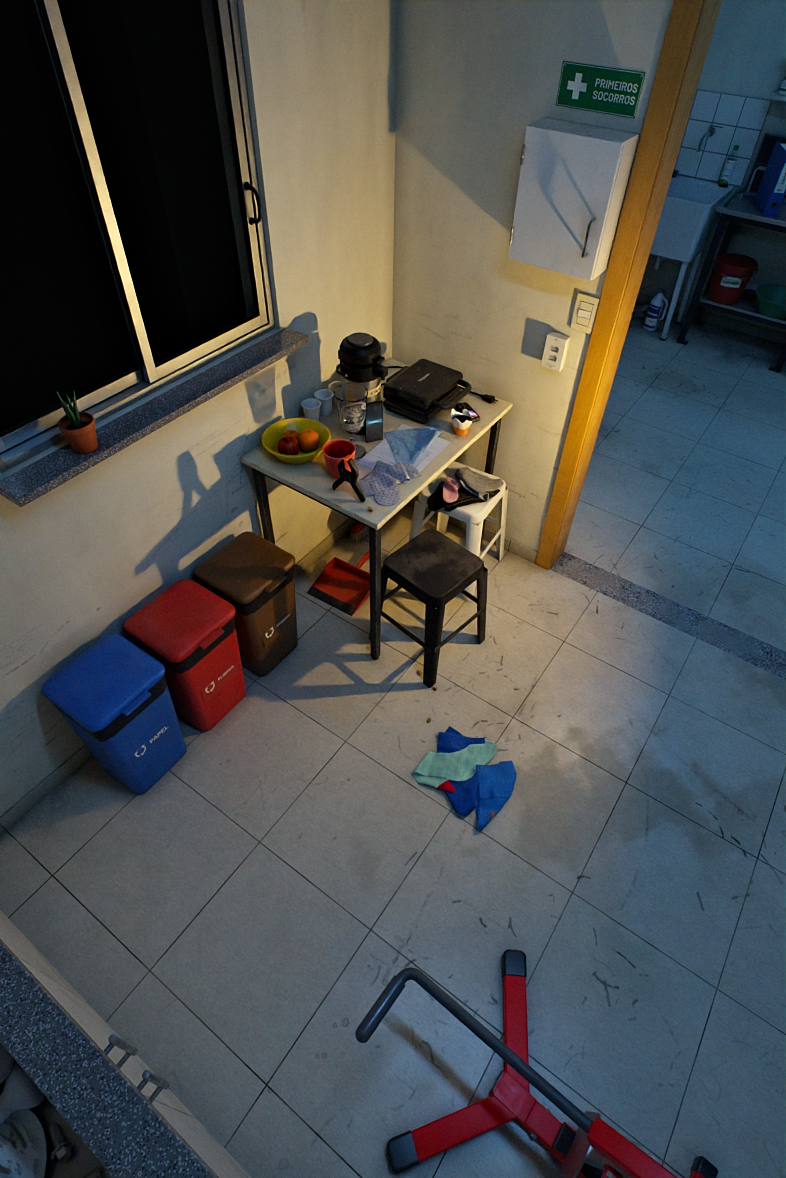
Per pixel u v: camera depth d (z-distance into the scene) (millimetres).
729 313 4354
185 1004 1786
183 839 2095
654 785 2266
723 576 2981
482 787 2226
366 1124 1622
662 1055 1735
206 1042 1729
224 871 2031
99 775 2238
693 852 2109
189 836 2103
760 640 2726
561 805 2207
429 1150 1562
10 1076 1057
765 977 1868
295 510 2686
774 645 2710
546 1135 1586
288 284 2093
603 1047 1744
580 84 1811
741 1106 1666
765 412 3959
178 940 1894
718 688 2553
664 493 3389
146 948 1878
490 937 1921
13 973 1059
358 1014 1781
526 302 2285
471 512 2548
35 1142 1046
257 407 2224
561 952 1899
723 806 2219
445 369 2485
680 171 4333
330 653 2622
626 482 3445
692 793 2249
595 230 1893
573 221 1913
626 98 1769
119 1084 964
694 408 3969
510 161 2039
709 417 3904
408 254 2444
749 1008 1814
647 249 2062
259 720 2402
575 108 1852
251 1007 1786
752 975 1870
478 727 2406
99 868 2027
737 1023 1789
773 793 2257
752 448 3692
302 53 1761
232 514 2361
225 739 2345
